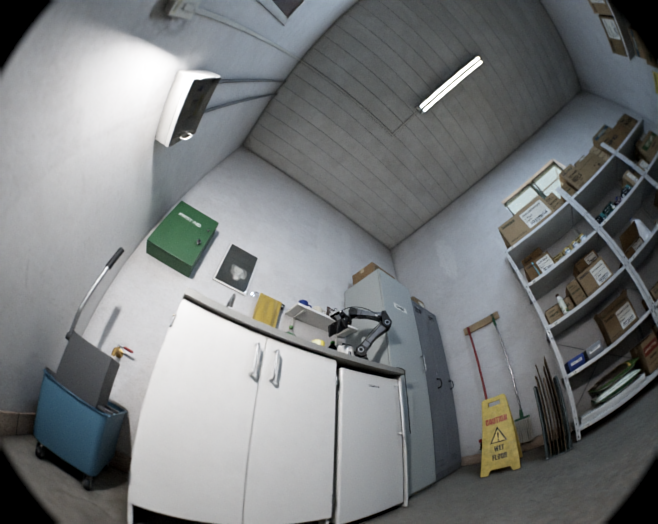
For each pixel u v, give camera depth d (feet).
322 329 5.881
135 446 0.908
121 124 1.308
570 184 3.818
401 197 10.164
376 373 3.862
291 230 7.497
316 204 9.759
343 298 7.309
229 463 1.410
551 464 1.210
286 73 6.001
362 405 3.022
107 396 1.321
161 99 1.709
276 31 2.764
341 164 9.145
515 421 3.434
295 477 1.679
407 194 10.021
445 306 7.928
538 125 6.155
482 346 5.842
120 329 2.535
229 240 5.460
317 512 1.432
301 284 6.389
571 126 4.510
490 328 5.909
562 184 4.446
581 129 3.996
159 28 0.762
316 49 5.620
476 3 2.981
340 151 8.713
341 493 1.810
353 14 4.484
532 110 5.748
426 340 6.392
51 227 0.855
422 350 5.887
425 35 4.768
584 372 2.492
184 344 1.906
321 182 9.811
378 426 2.926
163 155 2.744
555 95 4.640
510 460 2.186
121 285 2.907
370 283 6.576
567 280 4.075
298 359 2.789
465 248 8.325
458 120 7.137
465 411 5.047
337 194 10.238
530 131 6.530
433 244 10.041
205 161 5.196
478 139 7.557
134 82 1.063
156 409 1.302
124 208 2.341
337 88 6.778
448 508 1.517
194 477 1.084
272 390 2.282
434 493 2.348
